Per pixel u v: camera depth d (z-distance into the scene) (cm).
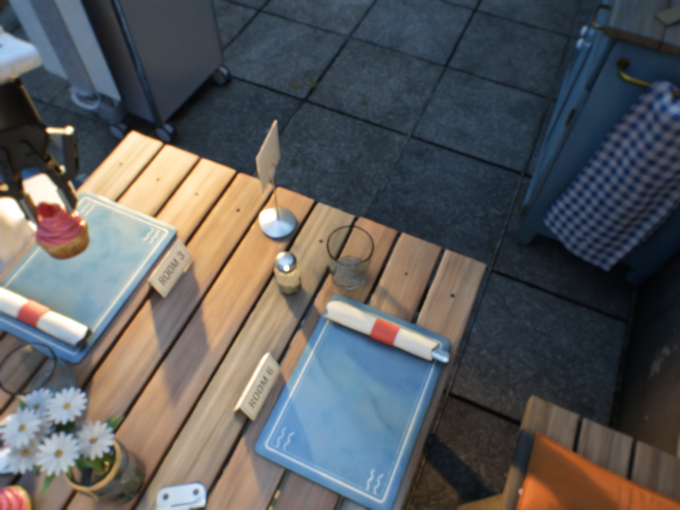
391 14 259.7
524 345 170.2
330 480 77.4
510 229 193.9
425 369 86.5
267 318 91.1
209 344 88.4
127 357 86.9
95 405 82.7
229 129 216.5
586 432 111.5
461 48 247.4
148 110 199.7
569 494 101.3
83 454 57.9
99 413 82.1
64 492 76.2
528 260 187.1
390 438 80.7
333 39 248.4
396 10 261.6
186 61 202.1
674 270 158.8
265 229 100.1
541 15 262.6
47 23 165.7
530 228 180.5
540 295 179.9
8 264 104.3
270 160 87.4
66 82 228.8
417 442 81.0
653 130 124.2
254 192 105.3
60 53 175.4
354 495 76.4
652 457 109.1
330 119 220.8
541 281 182.7
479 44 249.3
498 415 158.8
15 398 83.0
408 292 94.4
